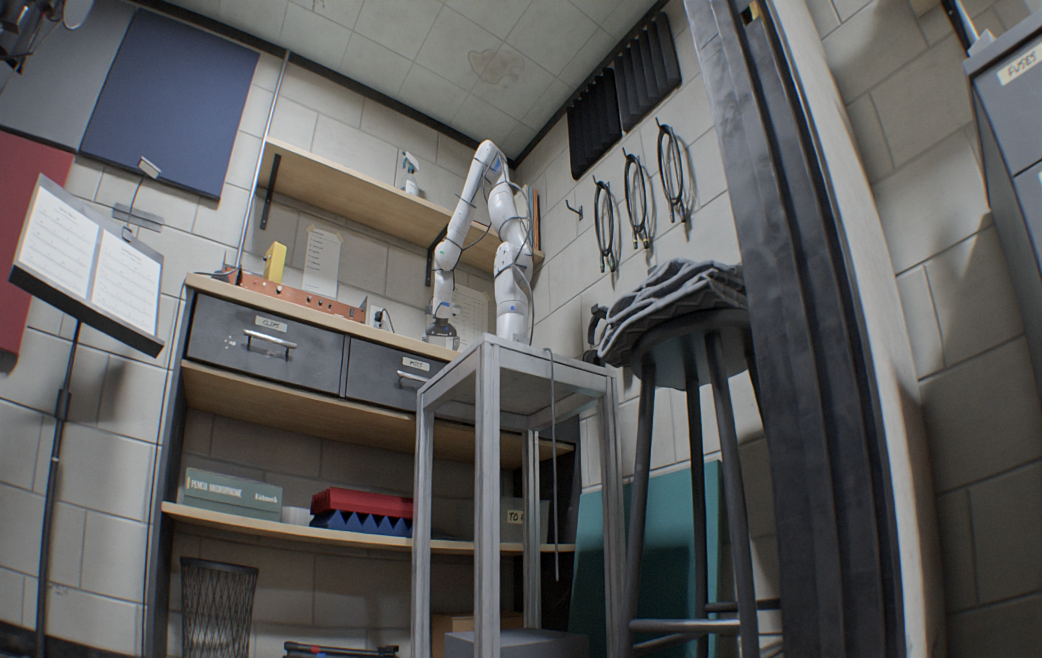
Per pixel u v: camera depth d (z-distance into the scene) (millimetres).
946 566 727
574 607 1553
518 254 1368
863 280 642
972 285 763
